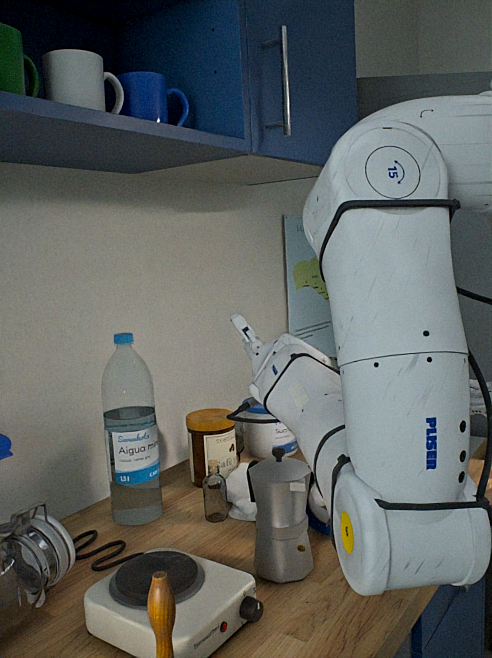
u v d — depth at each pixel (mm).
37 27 927
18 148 805
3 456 806
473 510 410
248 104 934
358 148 444
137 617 655
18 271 957
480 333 1804
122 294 1142
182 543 925
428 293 409
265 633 697
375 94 1889
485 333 1796
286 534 796
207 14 938
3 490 948
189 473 1217
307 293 1704
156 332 1222
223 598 683
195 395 1331
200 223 1324
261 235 1522
